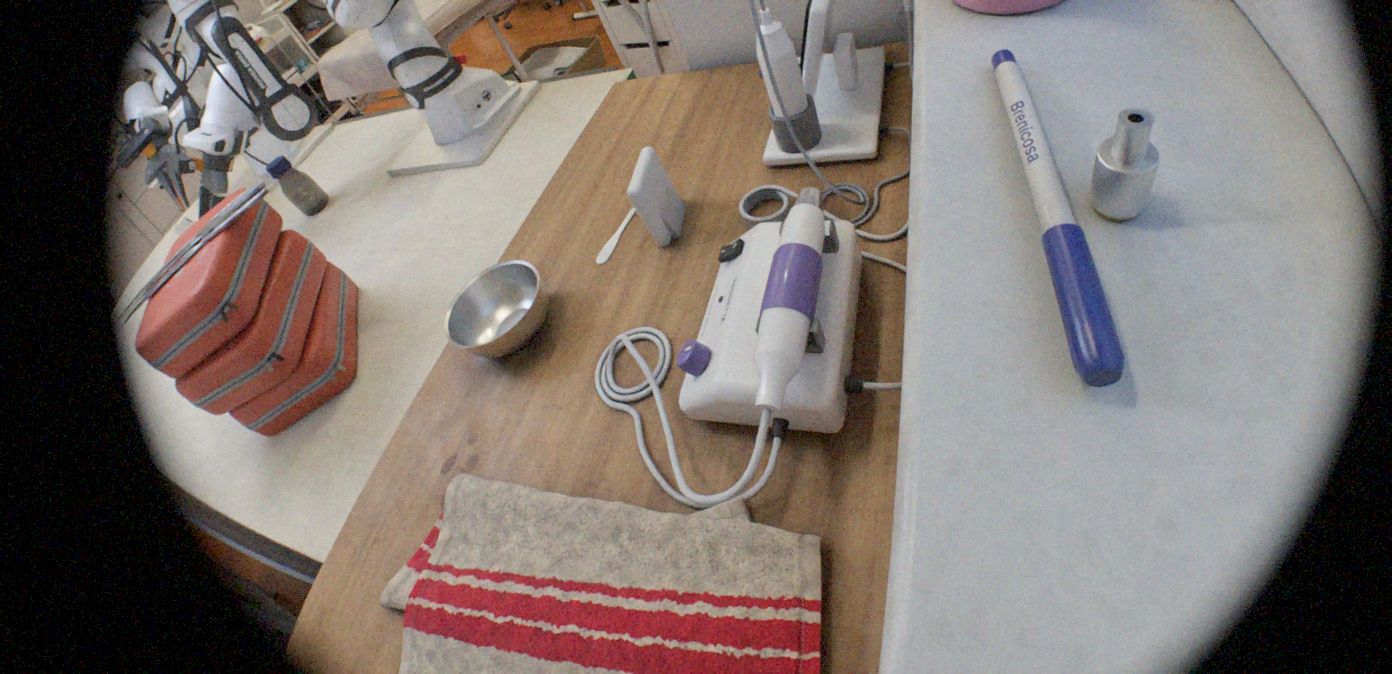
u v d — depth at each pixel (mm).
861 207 518
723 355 377
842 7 698
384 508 429
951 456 132
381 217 1056
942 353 151
